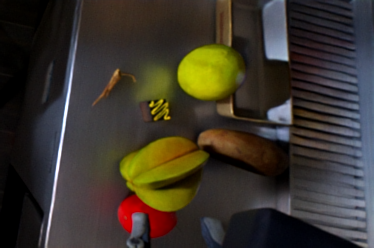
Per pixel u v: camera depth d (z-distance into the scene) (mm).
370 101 362
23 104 1046
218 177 342
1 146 1244
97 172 322
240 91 362
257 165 298
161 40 364
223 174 343
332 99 367
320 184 343
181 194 275
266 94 361
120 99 342
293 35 381
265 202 344
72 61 345
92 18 356
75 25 368
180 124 347
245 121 360
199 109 354
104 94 337
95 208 315
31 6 1382
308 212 334
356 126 365
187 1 380
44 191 413
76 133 327
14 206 719
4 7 1362
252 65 372
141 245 174
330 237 60
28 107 855
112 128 334
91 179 320
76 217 310
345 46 386
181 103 352
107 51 351
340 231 336
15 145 1038
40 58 798
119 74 337
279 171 297
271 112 352
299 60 371
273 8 372
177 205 271
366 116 363
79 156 322
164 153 283
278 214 64
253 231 66
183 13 376
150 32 364
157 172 268
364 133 361
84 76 341
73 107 332
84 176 319
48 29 748
